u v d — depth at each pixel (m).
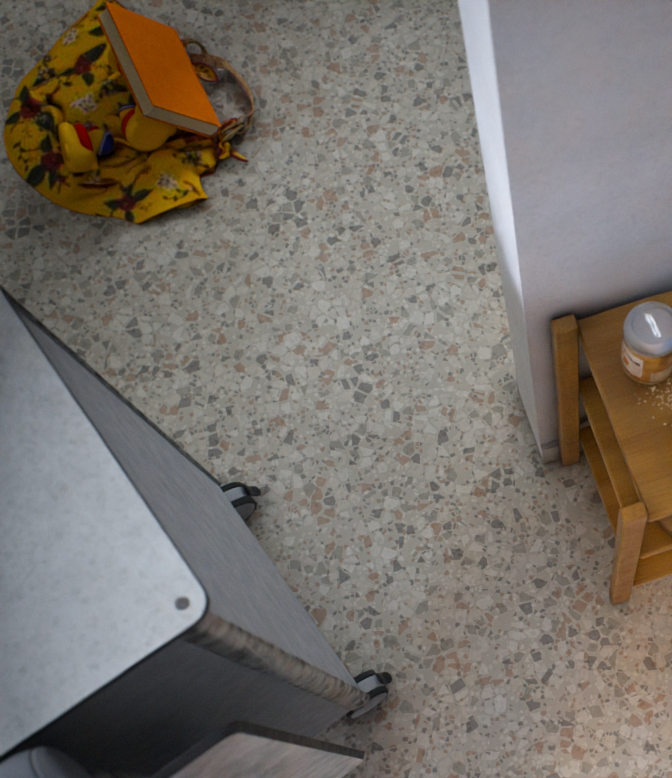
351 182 1.989
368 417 1.875
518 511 1.837
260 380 1.889
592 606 1.797
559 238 1.172
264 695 1.283
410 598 1.797
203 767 0.946
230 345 1.905
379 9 2.083
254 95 2.032
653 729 1.748
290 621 1.447
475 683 1.763
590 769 1.731
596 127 1.002
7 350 0.961
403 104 2.031
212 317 1.918
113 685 0.948
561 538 1.826
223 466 1.849
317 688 1.388
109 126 1.988
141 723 1.081
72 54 2.030
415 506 1.836
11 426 0.944
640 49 0.917
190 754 0.905
